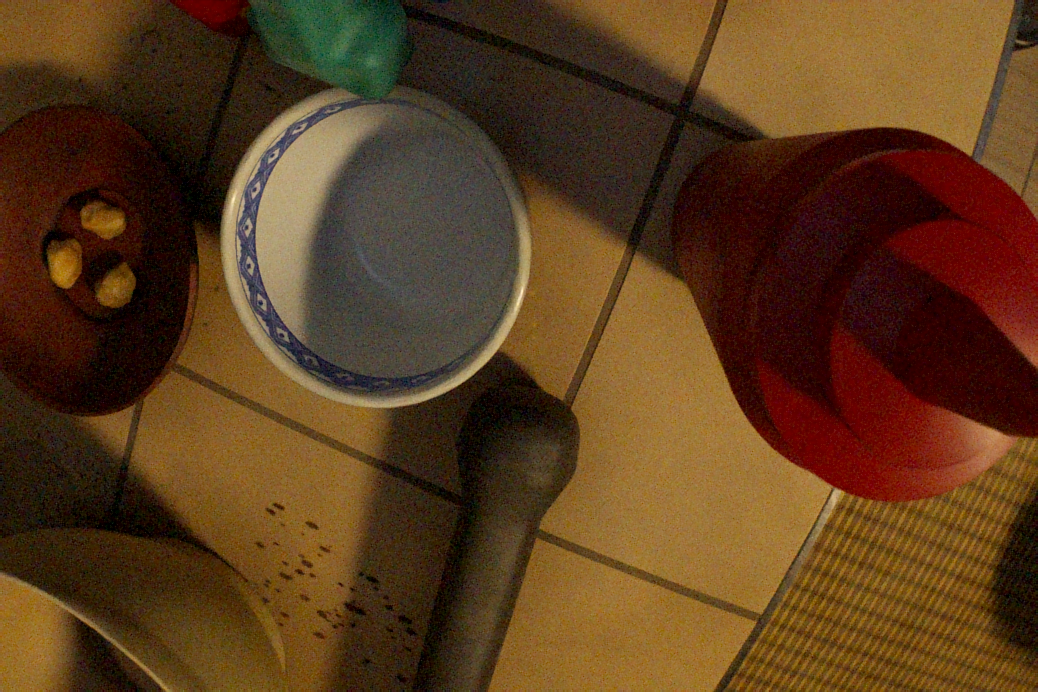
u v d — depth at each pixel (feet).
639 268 0.894
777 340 0.342
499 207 0.891
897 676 3.146
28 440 1.120
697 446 0.906
